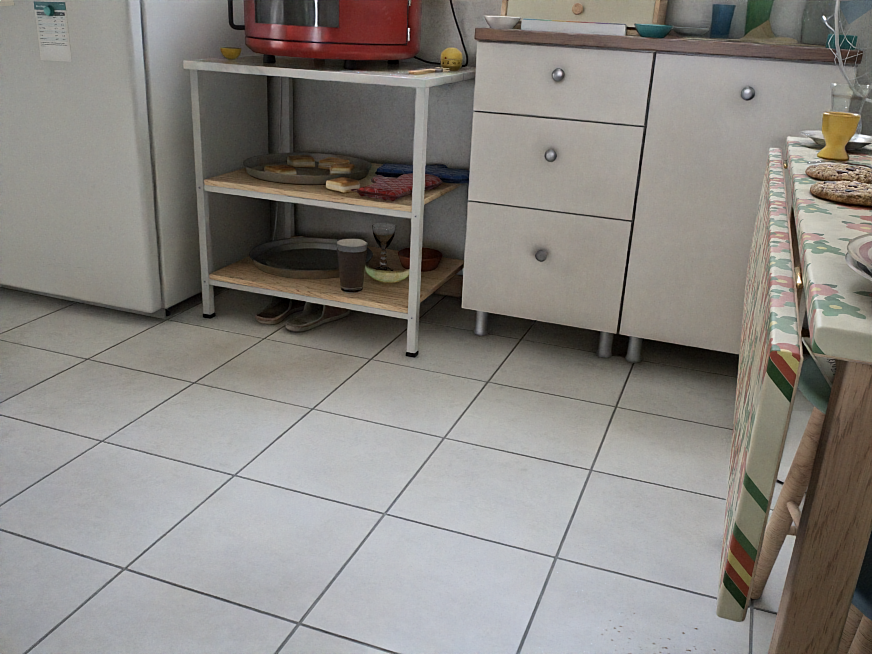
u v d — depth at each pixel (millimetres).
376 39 2169
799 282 644
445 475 1745
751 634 1336
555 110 2133
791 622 605
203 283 2489
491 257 2325
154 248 2366
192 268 2551
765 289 705
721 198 2062
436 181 2379
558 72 2074
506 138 2202
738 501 566
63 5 2172
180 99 2363
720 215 2075
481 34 2118
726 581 580
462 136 2636
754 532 561
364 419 1961
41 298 2621
